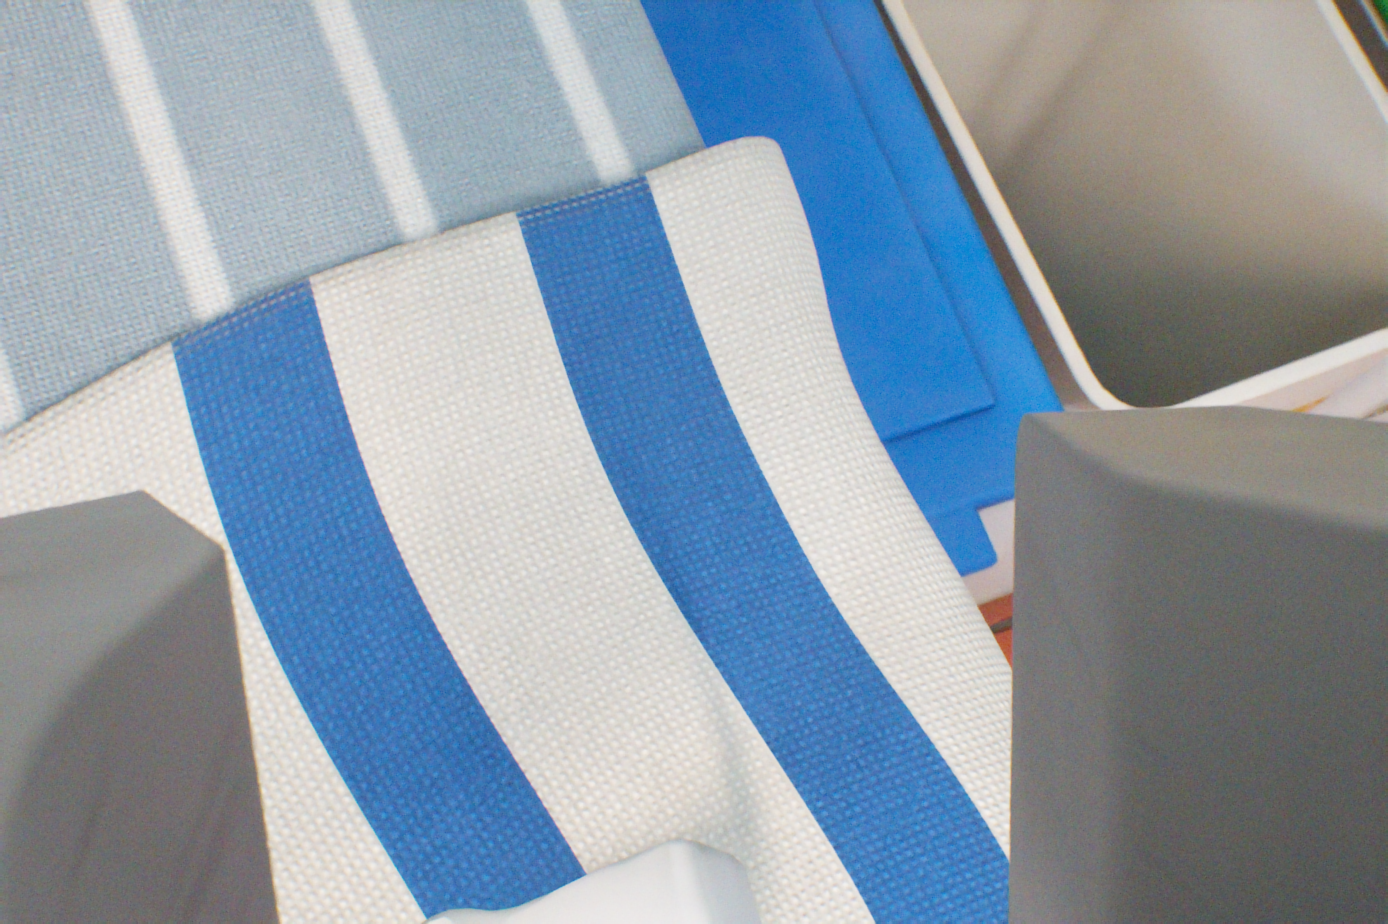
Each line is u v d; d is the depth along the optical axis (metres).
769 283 0.288
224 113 0.288
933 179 0.794
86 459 0.263
